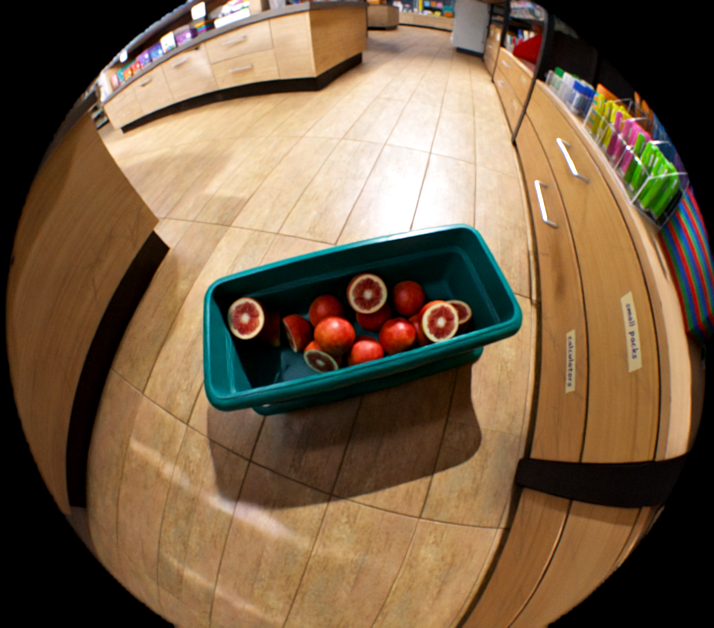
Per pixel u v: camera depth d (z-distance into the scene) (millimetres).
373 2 2174
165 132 1099
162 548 313
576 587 96
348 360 451
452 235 427
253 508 380
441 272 525
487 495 379
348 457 422
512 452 408
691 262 128
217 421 448
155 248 581
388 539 357
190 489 387
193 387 475
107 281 432
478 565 317
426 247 442
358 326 514
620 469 160
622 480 148
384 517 375
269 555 340
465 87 1154
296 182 719
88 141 232
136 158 1000
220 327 385
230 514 372
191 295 568
